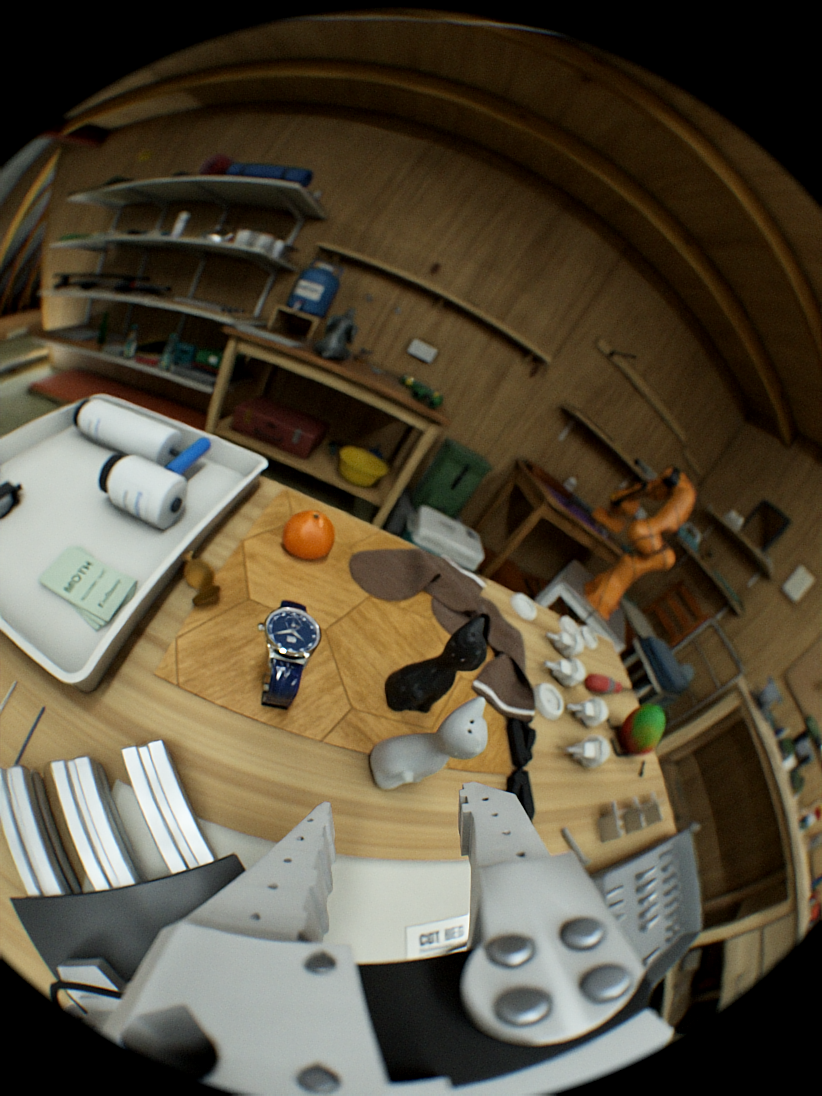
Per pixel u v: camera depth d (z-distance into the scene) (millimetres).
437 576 414
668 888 165
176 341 1344
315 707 237
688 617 1655
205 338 1509
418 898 145
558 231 981
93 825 77
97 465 278
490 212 982
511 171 752
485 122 424
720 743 1024
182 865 91
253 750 189
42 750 95
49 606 157
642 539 1004
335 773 205
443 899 149
